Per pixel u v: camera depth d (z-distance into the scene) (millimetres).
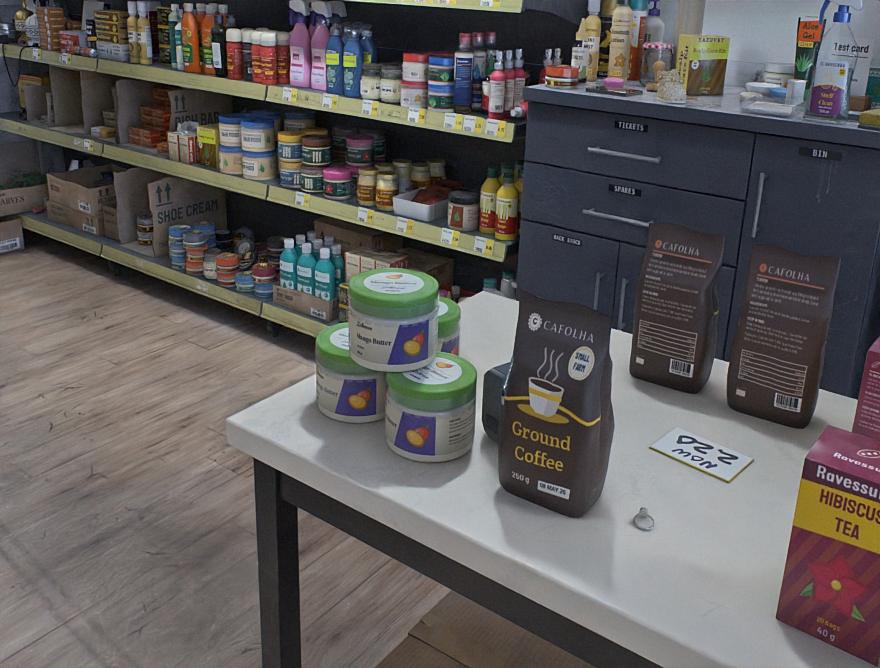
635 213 2136
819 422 957
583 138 2174
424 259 3025
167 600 1835
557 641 740
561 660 956
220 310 3363
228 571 1928
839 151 1821
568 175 2224
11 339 3039
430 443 839
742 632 644
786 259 927
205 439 2456
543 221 2302
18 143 4183
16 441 2407
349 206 2755
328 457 851
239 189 3051
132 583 1879
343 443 877
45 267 3749
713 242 977
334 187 2804
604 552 727
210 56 3083
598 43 2364
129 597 1839
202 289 3241
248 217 3679
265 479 930
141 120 3559
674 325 998
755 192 1947
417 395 825
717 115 1941
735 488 826
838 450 626
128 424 2518
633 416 954
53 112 3816
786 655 624
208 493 2208
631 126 2088
